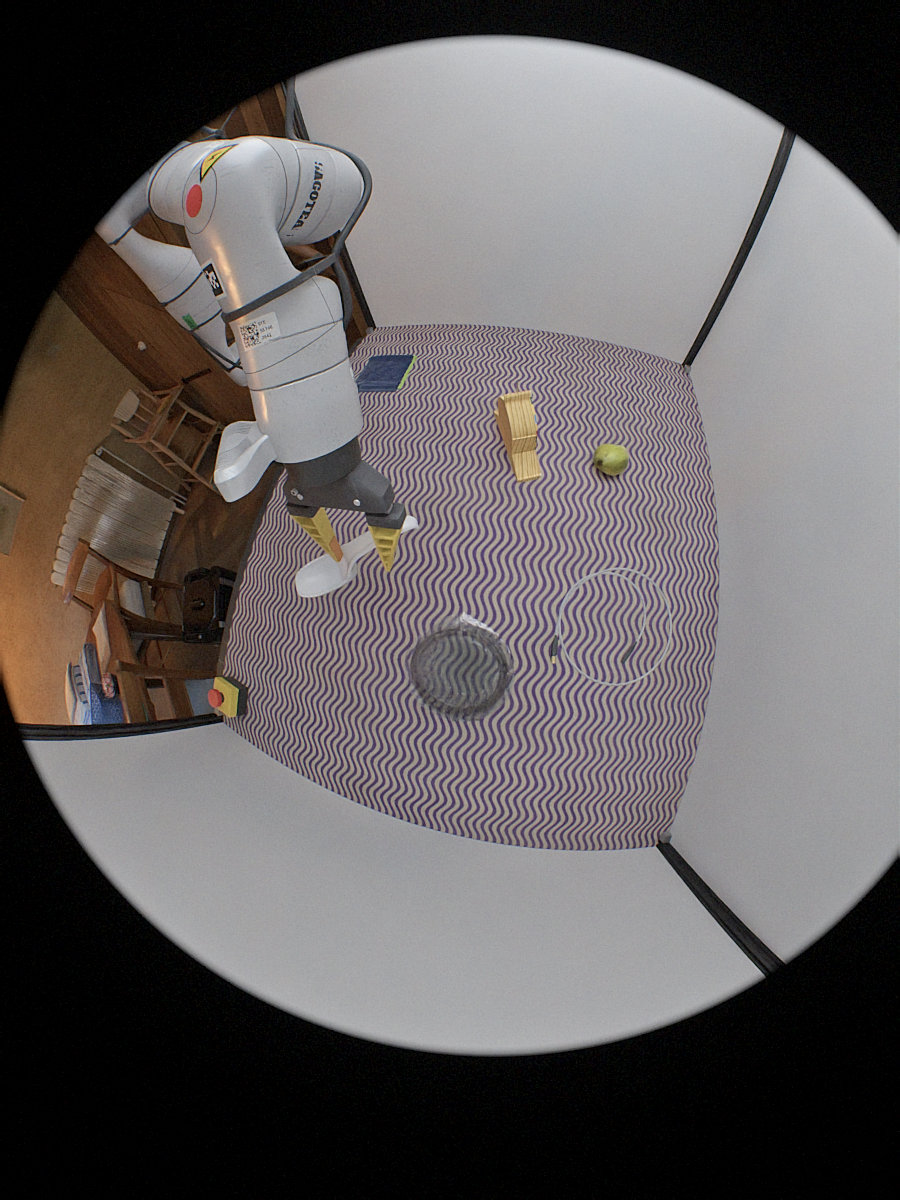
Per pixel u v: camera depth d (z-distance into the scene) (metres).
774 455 0.348
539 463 0.579
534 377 0.657
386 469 0.592
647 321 0.591
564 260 0.492
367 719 0.445
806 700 0.206
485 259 0.526
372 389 0.666
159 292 0.108
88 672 0.383
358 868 0.224
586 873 0.278
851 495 0.187
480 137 0.203
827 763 0.129
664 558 0.511
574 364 0.671
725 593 0.461
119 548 0.947
